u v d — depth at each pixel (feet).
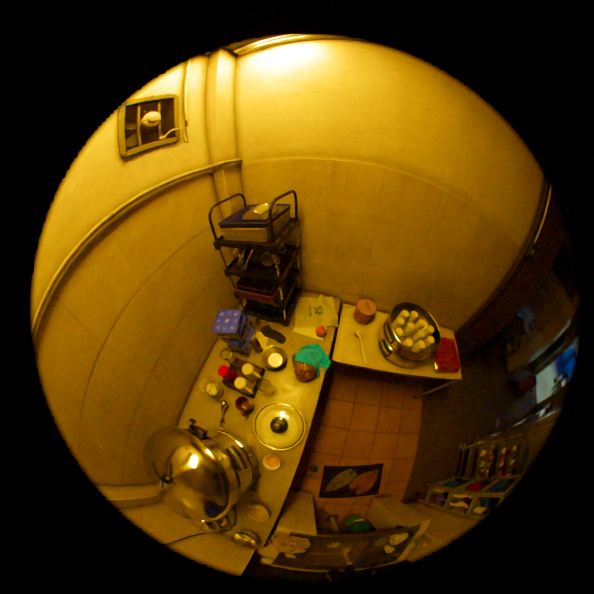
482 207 1.203
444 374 2.816
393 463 3.126
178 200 1.487
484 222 1.356
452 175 1.168
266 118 1.267
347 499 2.436
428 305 3.374
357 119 1.095
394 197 1.950
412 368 3.030
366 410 4.520
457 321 3.345
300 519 1.279
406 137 1.067
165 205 1.316
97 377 0.605
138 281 1.298
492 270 1.850
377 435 3.909
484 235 1.520
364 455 3.504
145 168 0.701
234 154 1.796
